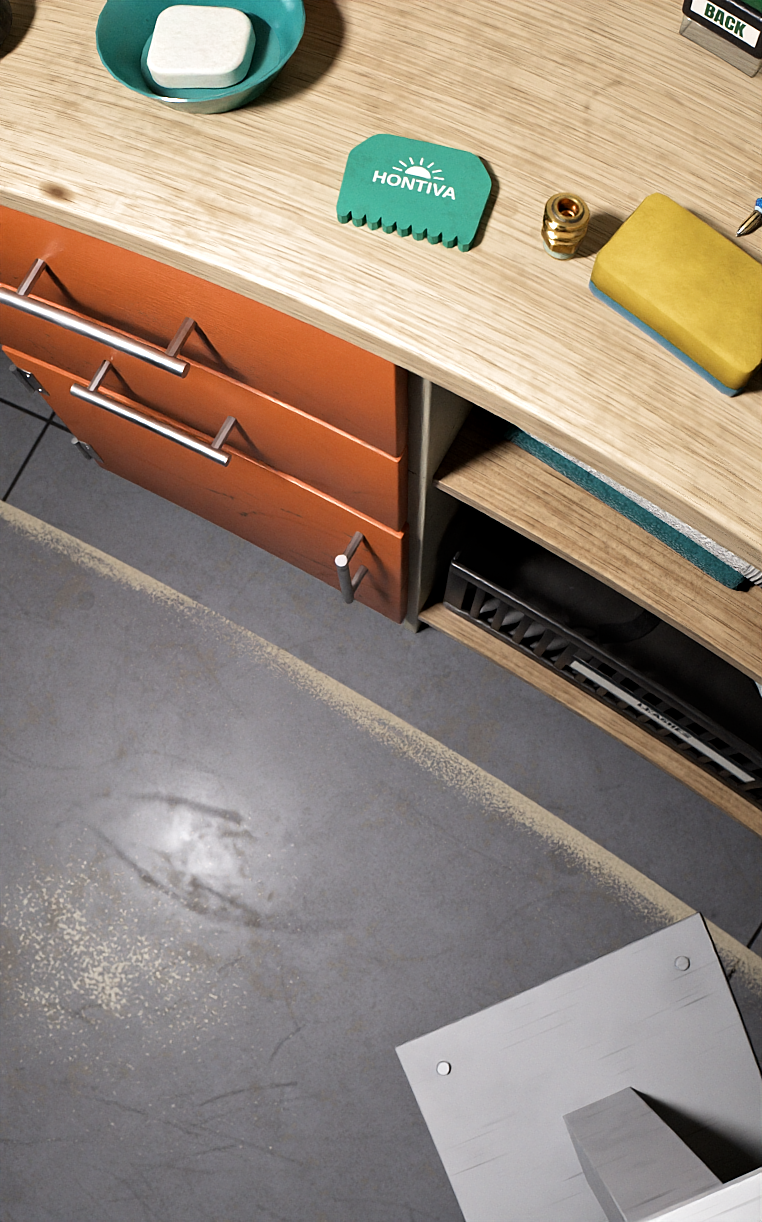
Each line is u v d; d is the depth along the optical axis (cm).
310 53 52.3
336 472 84.2
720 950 126.5
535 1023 135.0
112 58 53.6
